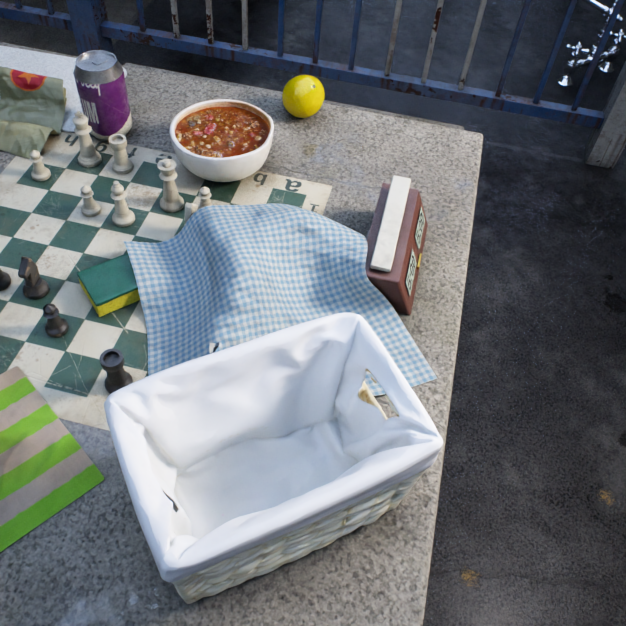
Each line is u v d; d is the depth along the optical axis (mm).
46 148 943
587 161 2165
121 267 775
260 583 581
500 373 1618
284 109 1038
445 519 1374
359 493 497
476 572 1308
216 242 756
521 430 1519
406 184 823
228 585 555
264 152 883
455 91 2117
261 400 596
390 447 558
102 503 618
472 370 1619
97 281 759
